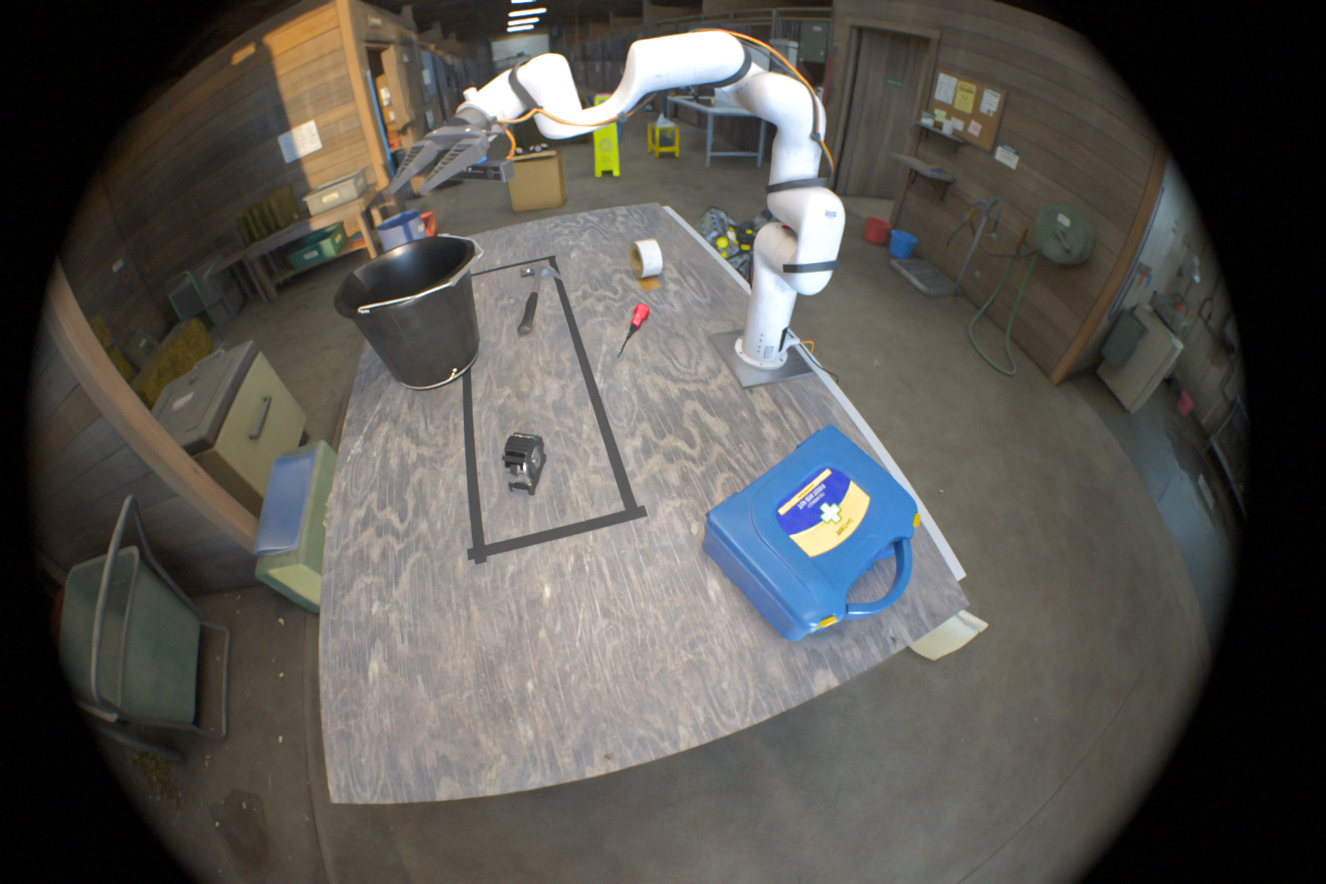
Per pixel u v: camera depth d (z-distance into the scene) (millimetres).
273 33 1419
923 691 1155
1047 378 2186
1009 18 1010
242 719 1030
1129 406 1926
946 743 1021
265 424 1506
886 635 562
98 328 1357
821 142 514
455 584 635
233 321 2988
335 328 2606
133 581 704
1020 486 1649
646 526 698
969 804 855
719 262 1247
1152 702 760
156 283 2481
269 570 1059
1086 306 1681
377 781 432
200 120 1616
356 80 2210
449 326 808
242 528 1084
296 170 2602
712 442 802
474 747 482
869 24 2251
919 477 1712
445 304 764
